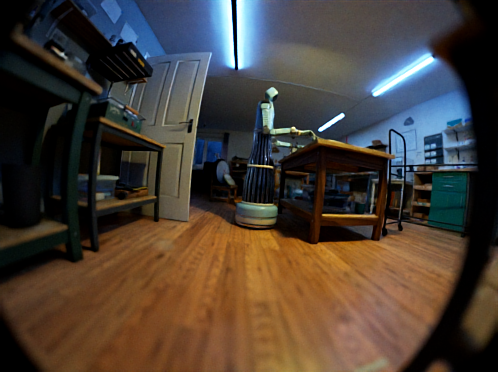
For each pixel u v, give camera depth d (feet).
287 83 9.478
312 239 4.394
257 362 0.989
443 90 5.030
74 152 1.719
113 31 2.975
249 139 21.572
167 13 4.122
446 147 5.727
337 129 16.435
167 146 5.491
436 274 1.908
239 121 17.786
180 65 5.448
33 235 0.949
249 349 1.145
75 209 1.799
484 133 0.333
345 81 8.078
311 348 1.131
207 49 6.733
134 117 3.419
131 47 2.535
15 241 0.633
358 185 15.138
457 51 0.348
